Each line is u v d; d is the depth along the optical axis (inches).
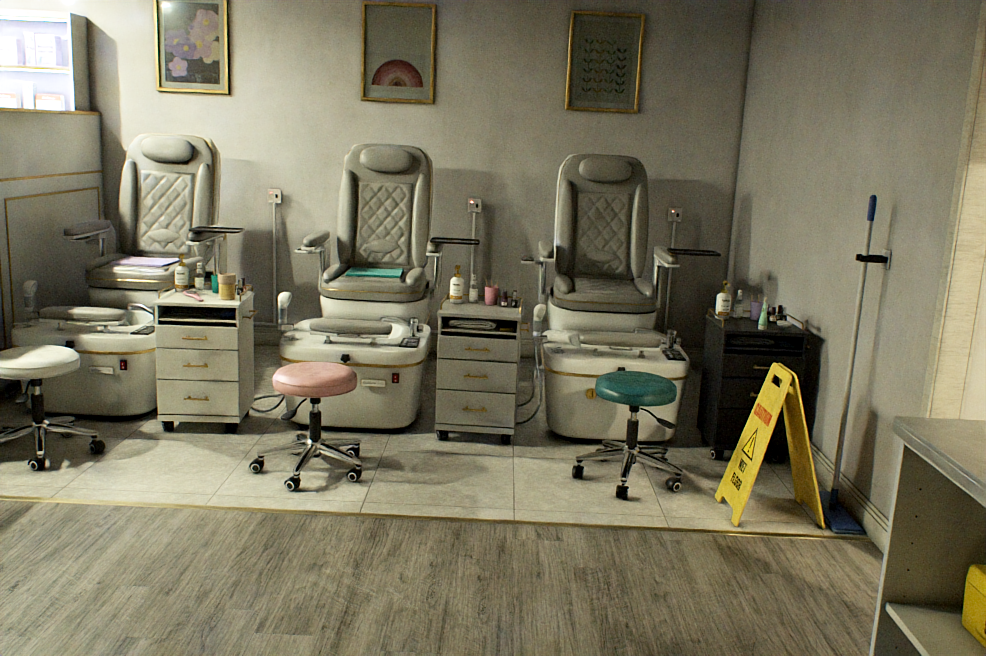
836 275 157.05
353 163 210.89
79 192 217.61
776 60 198.64
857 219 148.91
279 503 139.17
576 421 170.87
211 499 139.47
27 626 102.70
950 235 116.75
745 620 111.28
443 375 166.33
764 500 149.30
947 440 70.95
